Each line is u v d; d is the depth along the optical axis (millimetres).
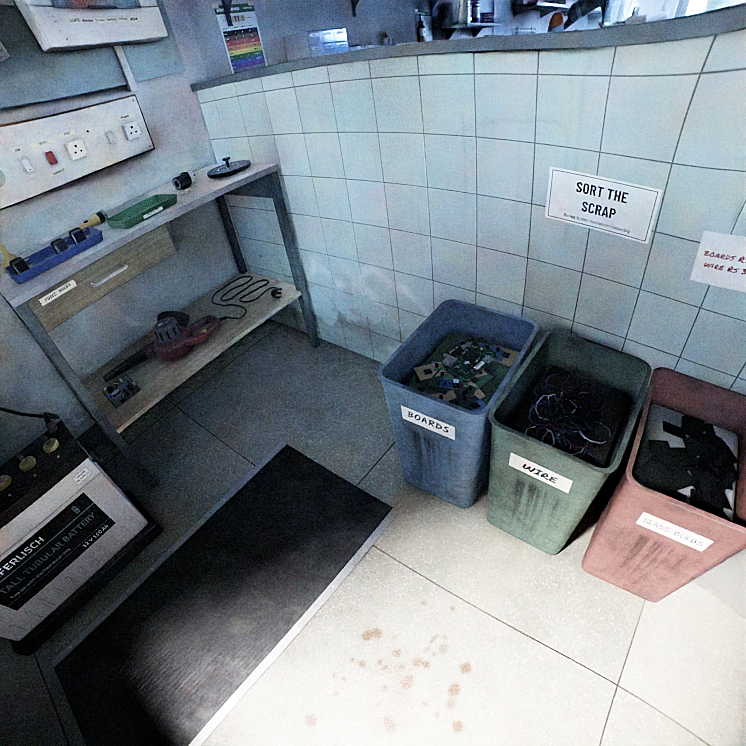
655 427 898
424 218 1186
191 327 1508
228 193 1581
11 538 873
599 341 1067
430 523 1205
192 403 1725
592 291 994
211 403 1710
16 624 943
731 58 565
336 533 1216
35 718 875
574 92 729
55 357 992
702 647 820
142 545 1209
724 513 702
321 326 1875
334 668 927
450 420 961
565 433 930
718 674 780
